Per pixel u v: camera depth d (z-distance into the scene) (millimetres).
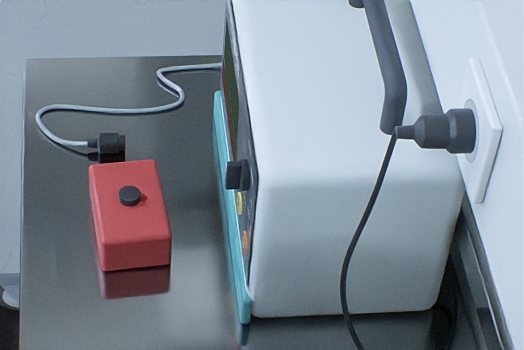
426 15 1236
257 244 1228
